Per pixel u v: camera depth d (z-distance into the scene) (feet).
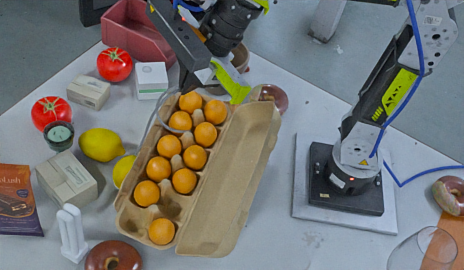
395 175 3.546
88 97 3.419
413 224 3.318
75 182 2.941
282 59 7.861
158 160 2.957
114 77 3.555
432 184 3.547
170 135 3.055
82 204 3.009
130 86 3.679
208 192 3.023
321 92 3.938
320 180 3.321
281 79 3.958
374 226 3.227
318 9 7.928
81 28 7.610
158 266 2.882
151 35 4.017
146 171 3.070
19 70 6.925
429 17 2.281
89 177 2.976
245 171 3.004
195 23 2.698
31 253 2.816
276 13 8.539
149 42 3.656
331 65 7.947
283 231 3.141
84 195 2.960
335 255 3.094
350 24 8.662
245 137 3.203
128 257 2.784
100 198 3.090
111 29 3.745
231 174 3.082
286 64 7.805
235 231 2.688
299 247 3.091
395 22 8.893
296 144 3.541
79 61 3.753
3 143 3.223
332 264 3.054
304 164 3.445
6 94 6.641
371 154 2.983
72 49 7.316
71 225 2.462
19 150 3.210
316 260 3.054
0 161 3.141
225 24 2.461
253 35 8.104
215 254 2.617
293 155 3.517
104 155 3.129
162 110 3.132
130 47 3.782
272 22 8.376
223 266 2.942
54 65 7.076
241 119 3.244
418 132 7.347
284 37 8.189
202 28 2.489
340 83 7.728
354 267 3.064
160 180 2.994
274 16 8.481
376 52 8.310
